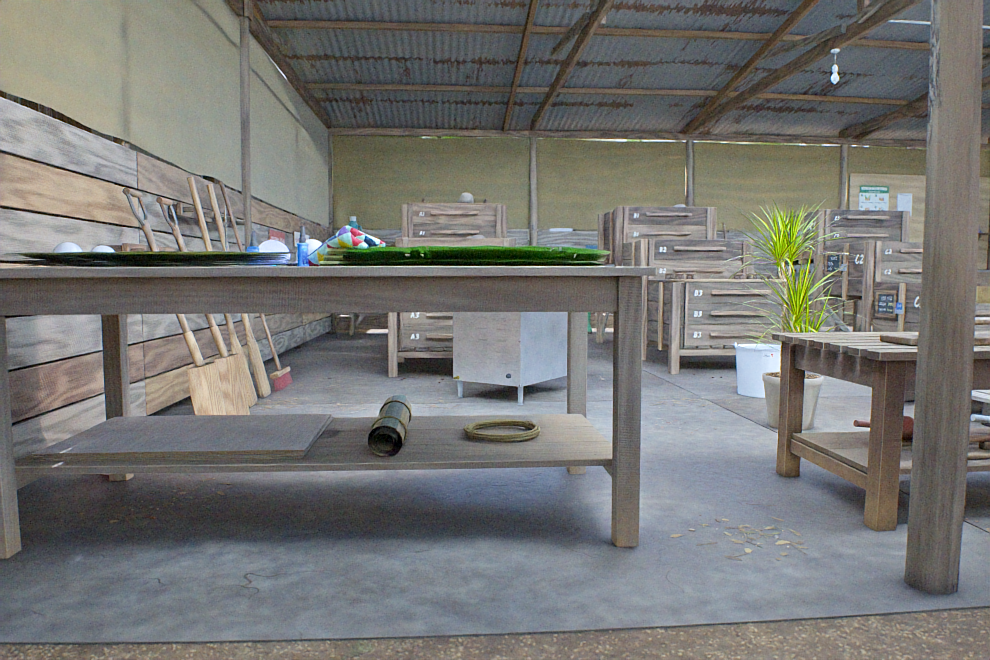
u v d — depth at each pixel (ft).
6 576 5.100
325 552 5.676
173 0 11.561
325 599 4.835
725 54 22.372
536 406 12.170
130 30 9.931
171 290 5.420
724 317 16.166
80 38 8.549
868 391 13.632
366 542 5.900
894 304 18.206
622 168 28.396
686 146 28.491
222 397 10.027
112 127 9.443
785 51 19.848
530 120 27.823
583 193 28.357
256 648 4.194
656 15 19.887
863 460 6.555
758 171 28.816
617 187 28.440
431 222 20.833
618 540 5.797
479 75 23.673
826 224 21.662
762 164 28.801
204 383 9.428
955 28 4.503
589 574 5.258
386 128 28.506
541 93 24.818
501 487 7.469
